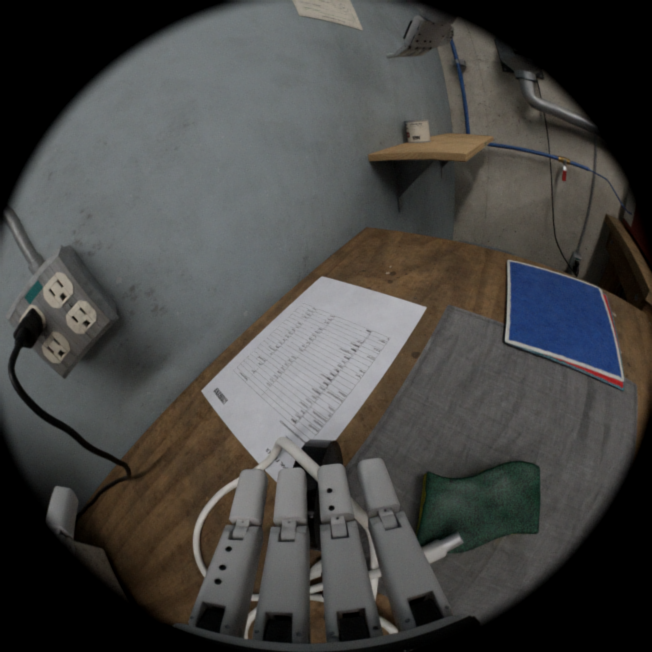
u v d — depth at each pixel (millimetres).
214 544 161
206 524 179
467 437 184
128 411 267
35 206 96
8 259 84
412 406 224
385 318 320
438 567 111
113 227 190
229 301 355
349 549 56
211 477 219
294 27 186
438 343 266
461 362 240
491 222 1073
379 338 299
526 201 836
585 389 154
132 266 225
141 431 290
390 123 483
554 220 772
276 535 64
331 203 445
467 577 94
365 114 408
